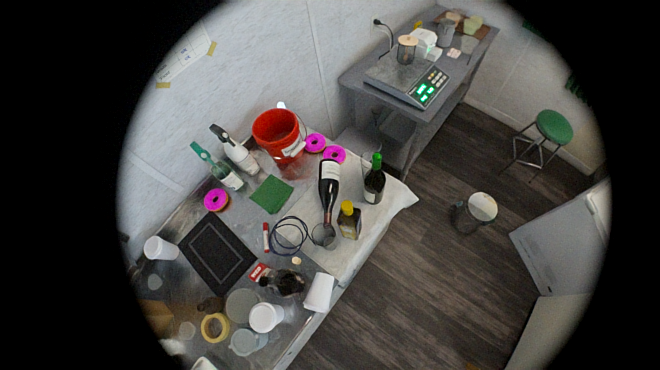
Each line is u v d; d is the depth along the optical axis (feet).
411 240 5.707
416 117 3.669
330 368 4.583
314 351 4.722
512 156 6.720
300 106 3.756
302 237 2.737
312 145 3.177
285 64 2.957
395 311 5.058
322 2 2.750
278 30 2.521
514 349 4.634
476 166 6.566
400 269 5.429
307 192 2.997
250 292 2.503
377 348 4.750
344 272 2.593
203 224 2.813
